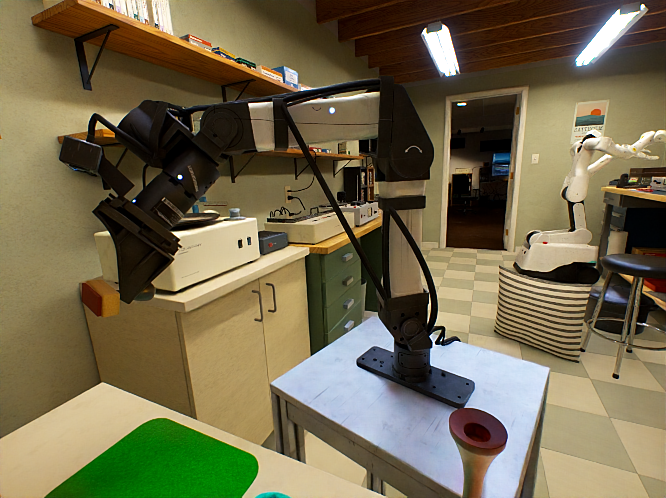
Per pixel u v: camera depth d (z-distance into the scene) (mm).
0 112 882
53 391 1034
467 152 9891
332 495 360
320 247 1451
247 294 1120
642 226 3132
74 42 1027
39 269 982
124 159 1192
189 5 1403
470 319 2435
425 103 4390
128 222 370
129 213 402
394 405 497
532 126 3932
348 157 2516
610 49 3224
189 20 1408
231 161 1688
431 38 2408
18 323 944
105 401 533
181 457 415
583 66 3608
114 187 379
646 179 2857
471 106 5812
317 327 1559
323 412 489
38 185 967
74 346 1081
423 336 508
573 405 1516
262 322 1214
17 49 905
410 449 417
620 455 1246
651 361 1827
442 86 4256
